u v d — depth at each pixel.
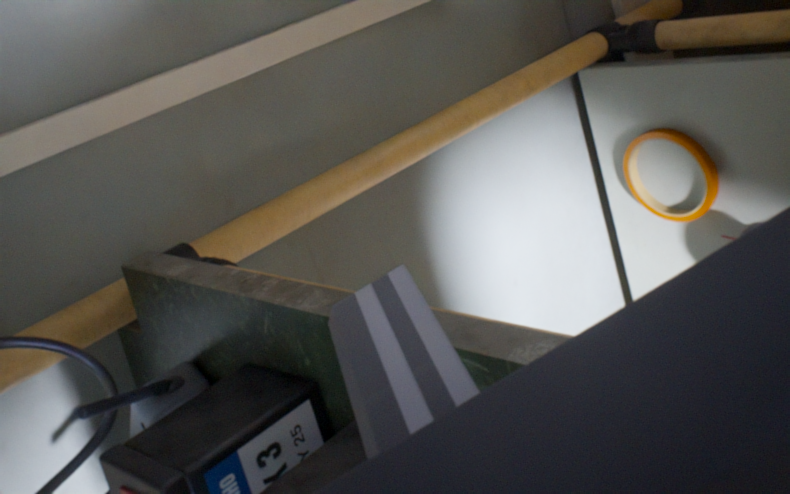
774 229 0.088
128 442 0.470
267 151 0.760
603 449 0.075
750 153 0.871
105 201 0.669
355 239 0.813
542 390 0.085
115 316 0.611
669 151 0.934
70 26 0.660
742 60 0.850
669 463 0.071
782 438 0.068
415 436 0.088
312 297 0.474
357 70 0.825
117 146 0.678
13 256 0.626
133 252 0.681
